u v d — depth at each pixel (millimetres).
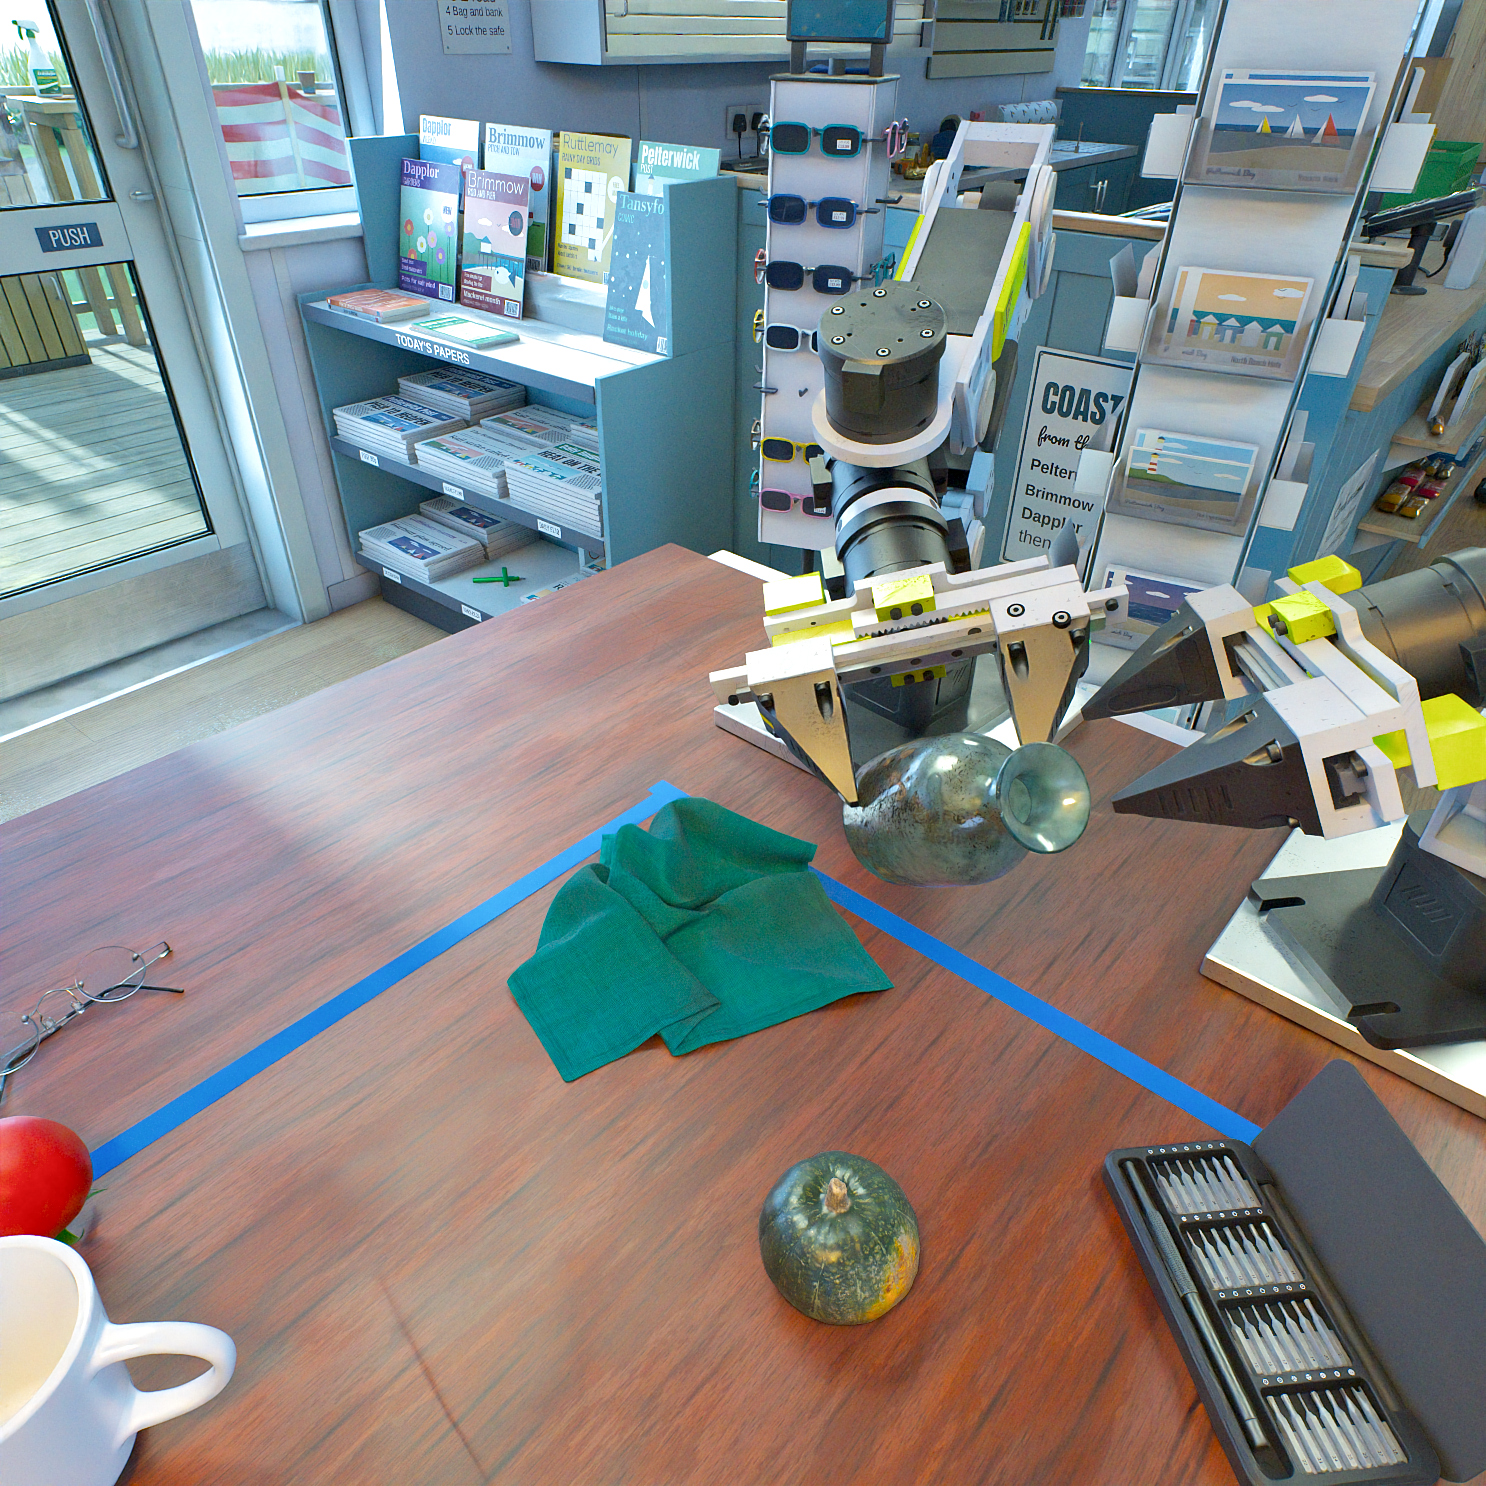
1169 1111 561
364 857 716
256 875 699
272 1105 554
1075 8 4420
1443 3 7051
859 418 512
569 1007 609
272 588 2806
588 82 2864
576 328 2305
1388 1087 578
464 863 713
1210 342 1287
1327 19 1107
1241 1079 579
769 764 814
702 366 2133
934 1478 419
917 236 672
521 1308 470
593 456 2262
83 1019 599
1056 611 480
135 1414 406
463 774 796
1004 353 742
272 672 2580
